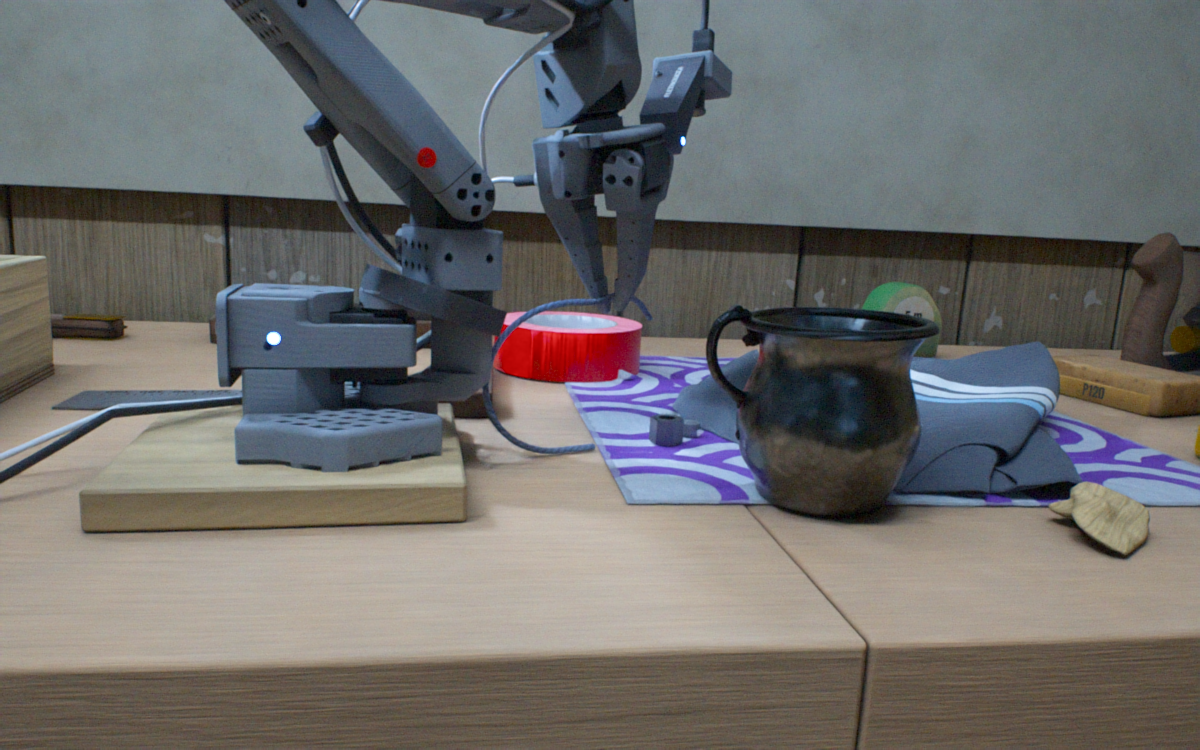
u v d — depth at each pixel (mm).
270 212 889
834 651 298
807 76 925
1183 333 821
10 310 544
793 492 410
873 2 920
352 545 355
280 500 365
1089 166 996
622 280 493
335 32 368
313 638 282
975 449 485
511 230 929
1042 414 555
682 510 415
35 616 285
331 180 452
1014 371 601
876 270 1003
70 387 582
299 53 393
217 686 267
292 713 272
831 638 301
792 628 306
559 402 616
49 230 860
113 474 367
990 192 984
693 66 498
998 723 315
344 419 404
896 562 369
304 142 862
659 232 955
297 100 853
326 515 370
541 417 572
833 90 933
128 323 834
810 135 939
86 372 627
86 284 875
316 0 362
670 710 293
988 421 515
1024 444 529
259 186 863
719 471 473
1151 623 325
